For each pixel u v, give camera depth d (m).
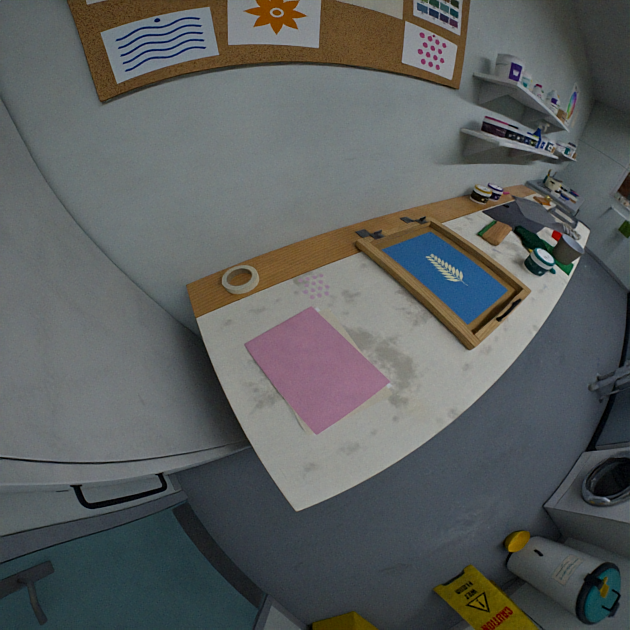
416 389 0.457
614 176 1.060
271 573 0.484
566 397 1.002
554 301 0.586
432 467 0.911
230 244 0.653
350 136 0.520
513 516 0.552
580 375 1.077
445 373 0.475
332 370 0.491
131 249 0.481
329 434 0.407
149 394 0.361
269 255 0.743
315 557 0.584
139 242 0.480
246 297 0.634
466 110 0.547
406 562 0.500
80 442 0.143
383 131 0.542
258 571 0.488
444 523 0.658
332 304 0.611
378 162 0.644
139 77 0.172
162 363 0.489
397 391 0.458
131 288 0.516
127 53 0.109
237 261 0.724
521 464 0.797
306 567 0.529
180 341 0.690
